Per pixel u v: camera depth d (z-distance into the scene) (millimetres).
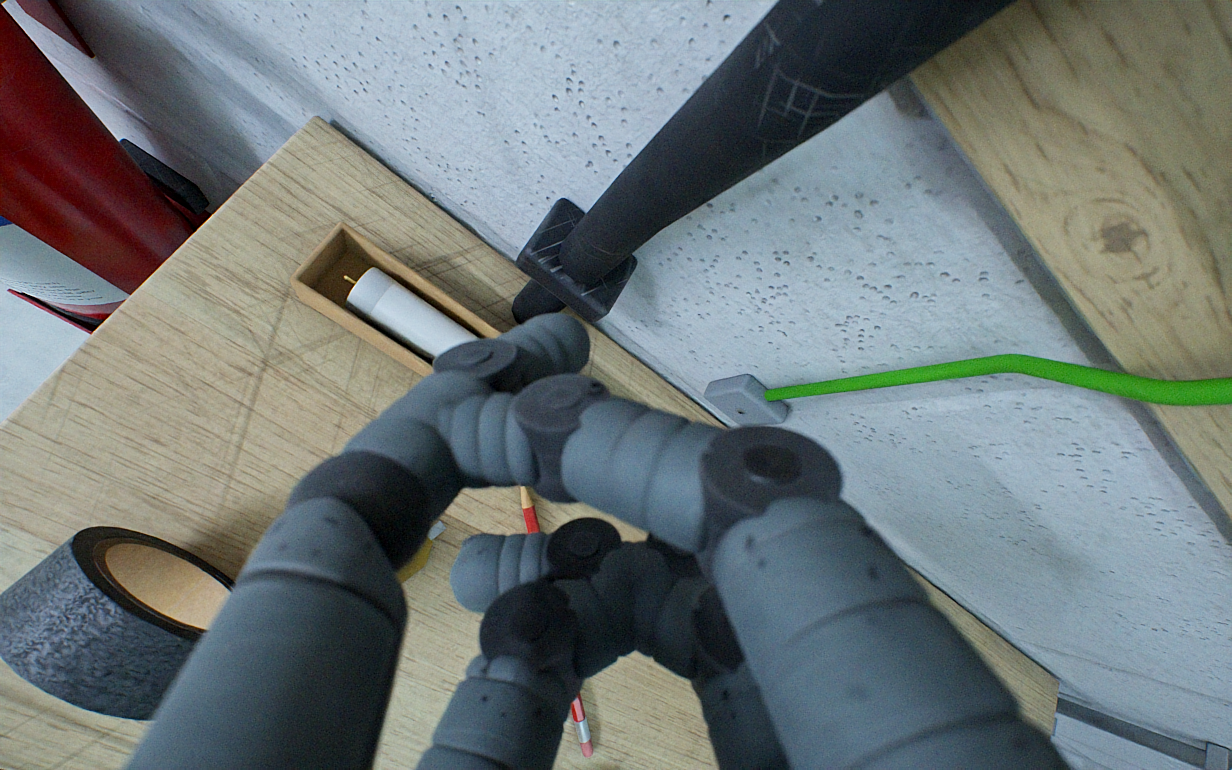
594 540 97
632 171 148
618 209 164
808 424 306
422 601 260
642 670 316
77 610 149
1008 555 333
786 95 87
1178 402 129
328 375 249
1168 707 457
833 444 313
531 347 95
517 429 73
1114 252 115
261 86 268
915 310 184
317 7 195
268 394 237
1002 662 504
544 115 187
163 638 157
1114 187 104
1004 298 161
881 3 68
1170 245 108
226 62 263
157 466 216
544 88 176
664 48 143
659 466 63
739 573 52
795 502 53
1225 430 143
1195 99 87
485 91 191
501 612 85
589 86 166
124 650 151
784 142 99
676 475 62
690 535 62
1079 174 105
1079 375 151
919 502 327
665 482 62
